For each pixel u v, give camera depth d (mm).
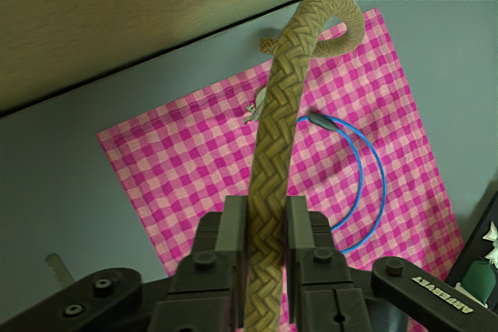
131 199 349
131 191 348
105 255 346
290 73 144
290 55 146
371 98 409
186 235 364
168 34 331
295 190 392
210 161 366
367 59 405
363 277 117
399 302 106
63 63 293
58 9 228
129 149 346
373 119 411
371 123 411
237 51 368
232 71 368
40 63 278
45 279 334
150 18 290
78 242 340
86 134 336
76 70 315
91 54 300
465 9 437
